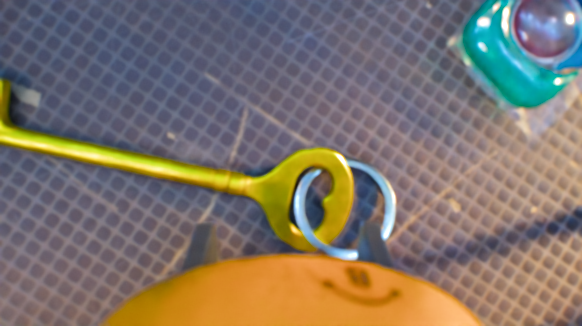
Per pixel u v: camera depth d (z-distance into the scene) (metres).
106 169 0.123
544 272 0.132
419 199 0.130
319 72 0.128
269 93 0.127
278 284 0.057
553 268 0.133
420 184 0.130
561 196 0.133
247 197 0.126
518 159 0.132
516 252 0.132
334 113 0.128
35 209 0.122
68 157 0.118
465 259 0.131
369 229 0.092
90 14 0.124
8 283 0.121
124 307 0.063
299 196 0.122
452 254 0.130
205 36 0.126
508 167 0.132
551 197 0.133
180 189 0.125
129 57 0.124
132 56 0.124
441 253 0.130
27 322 0.121
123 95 0.124
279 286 0.056
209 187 0.121
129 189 0.124
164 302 0.058
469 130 0.131
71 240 0.122
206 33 0.126
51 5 0.123
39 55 0.122
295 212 0.122
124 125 0.124
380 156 0.129
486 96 0.132
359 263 0.065
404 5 0.131
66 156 0.118
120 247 0.123
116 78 0.124
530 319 0.132
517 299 0.132
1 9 0.122
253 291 0.056
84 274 0.122
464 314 0.063
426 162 0.130
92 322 0.122
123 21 0.124
